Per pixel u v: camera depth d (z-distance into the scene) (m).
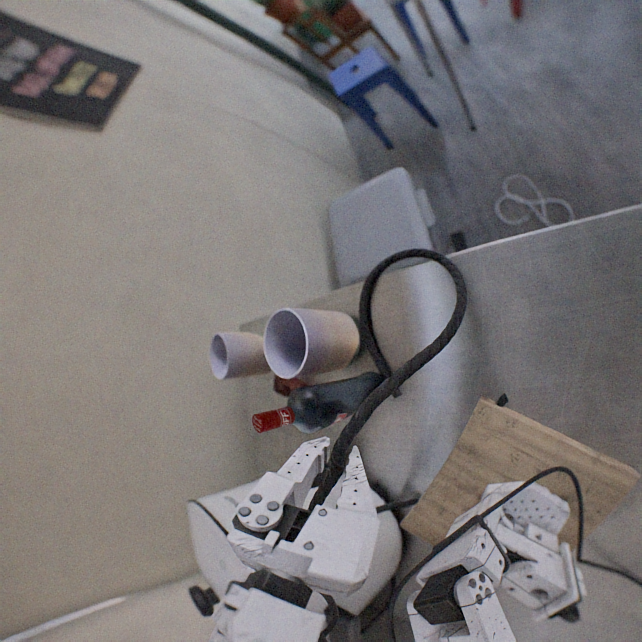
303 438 0.364
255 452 0.464
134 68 0.345
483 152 0.727
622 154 0.293
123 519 0.287
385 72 0.593
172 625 0.183
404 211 0.590
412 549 0.219
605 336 0.105
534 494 0.118
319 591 0.073
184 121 0.504
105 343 0.356
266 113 0.767
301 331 0.309
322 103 1.156
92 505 0.253
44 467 0.210
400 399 0.256
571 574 0.055
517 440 0.151
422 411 0.237
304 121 0.951
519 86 0.495
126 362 0.383
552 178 0.529
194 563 0.348
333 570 0.067
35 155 0.216
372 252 0.667
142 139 0.414
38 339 0.251
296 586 0.064
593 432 0.105
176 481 0.397
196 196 0.533
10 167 0.181
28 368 0.229
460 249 0.841
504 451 0.158
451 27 0.597
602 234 0.100
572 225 0.121
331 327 0.254
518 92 0.510
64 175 0.277
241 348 0.355
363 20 0.646
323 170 0.961
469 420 0.188
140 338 0.411
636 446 0.073
